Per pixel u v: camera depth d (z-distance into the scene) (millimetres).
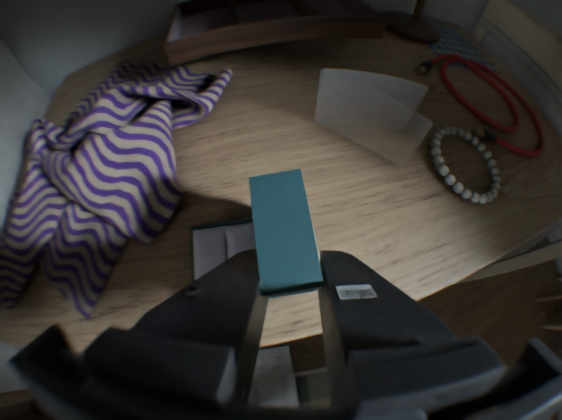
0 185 209
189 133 206
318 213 170
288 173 103
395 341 50
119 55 298
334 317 64
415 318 58
